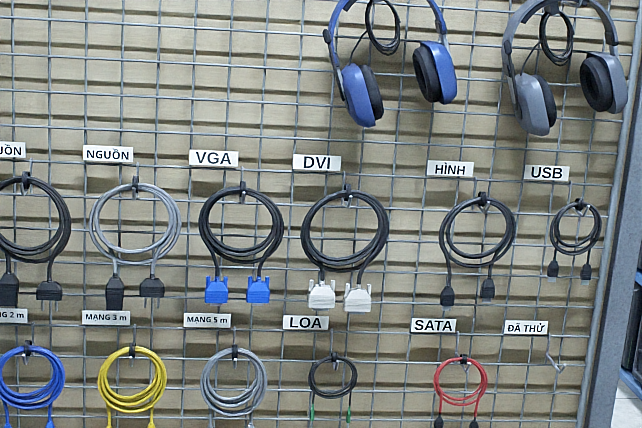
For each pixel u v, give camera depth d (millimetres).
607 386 1563
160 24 1327
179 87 1372
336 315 1493
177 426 1512
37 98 1353
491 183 1464
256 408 1519
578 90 1440
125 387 1459
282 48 1374
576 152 1441
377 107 1307
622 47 1430
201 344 1480
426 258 1484
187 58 1362
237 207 1429
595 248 1487
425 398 1549
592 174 1479
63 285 1430
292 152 1416
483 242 1466
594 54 1362
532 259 1505
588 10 1409
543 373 1561
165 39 1352
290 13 1362
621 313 1530
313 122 1408
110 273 1433
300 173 1402
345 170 1432
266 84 1385
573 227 1499
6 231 1399
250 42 1366
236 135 1375
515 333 1502
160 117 1380
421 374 1536
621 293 1521
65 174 1386
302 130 1409
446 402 1555
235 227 1436
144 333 1465
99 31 1339
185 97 1353
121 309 1373
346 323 1498
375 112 1311
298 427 1537
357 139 1422
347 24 1375
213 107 1385
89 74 1353
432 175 1450
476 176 1458
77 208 1402
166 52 1357
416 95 1414
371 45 1367
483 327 1527
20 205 1391
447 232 1399
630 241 1499
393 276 1486
